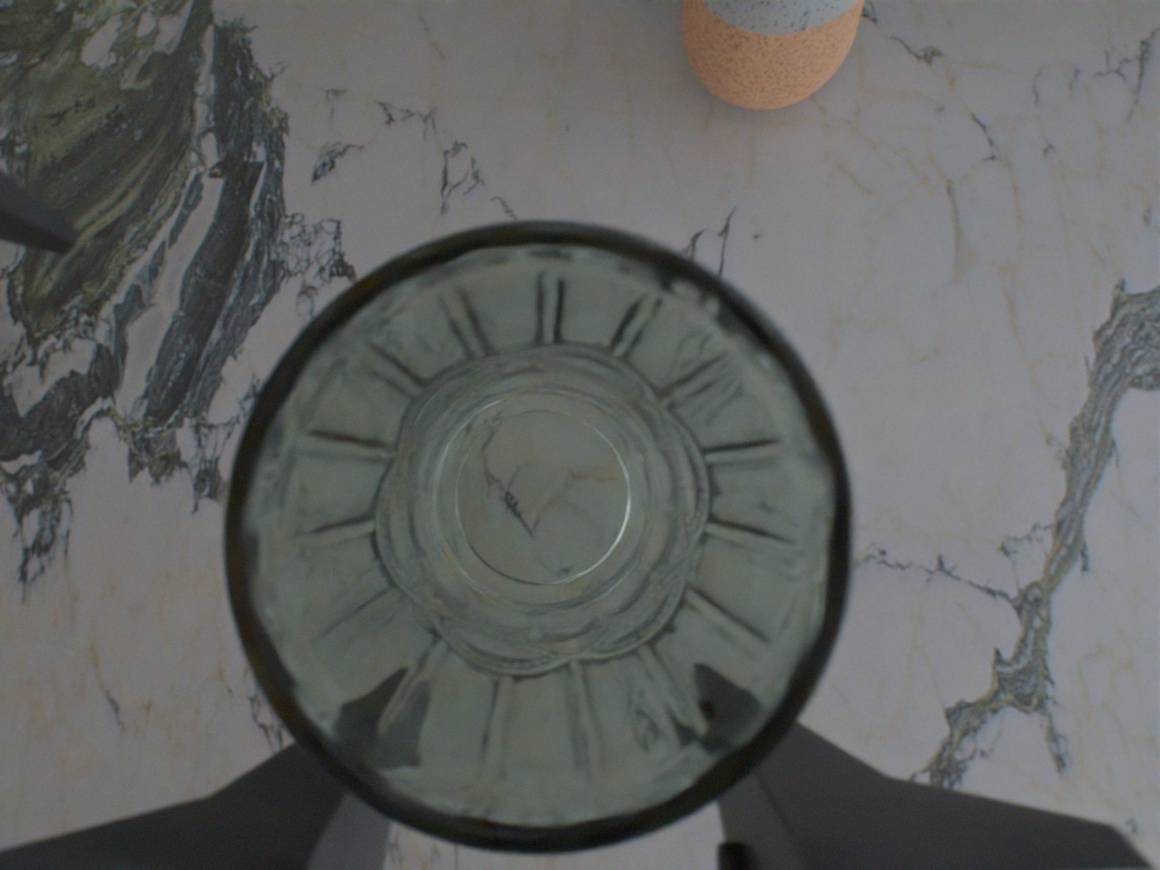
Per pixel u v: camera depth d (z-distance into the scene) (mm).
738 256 375
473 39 416
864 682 323
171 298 387
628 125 397
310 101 412
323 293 383
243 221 396
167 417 372
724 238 378
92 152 412
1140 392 347
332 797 90
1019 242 368
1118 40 392
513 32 415
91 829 83
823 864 77
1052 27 396
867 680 323
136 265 393
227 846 79
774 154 387
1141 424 343
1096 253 364
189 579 351
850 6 327
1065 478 339
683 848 312
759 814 94
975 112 387
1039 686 319
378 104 409
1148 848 302
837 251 372
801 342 362
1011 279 364
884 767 315
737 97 371
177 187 403
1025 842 80
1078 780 309
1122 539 331
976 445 345
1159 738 311
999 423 347
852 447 348
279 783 93
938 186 378
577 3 417
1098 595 326
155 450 368
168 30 429
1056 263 364
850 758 99
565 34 413
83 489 365
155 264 393
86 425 373
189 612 347
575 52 410
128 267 393
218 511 358
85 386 378
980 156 380
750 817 98
